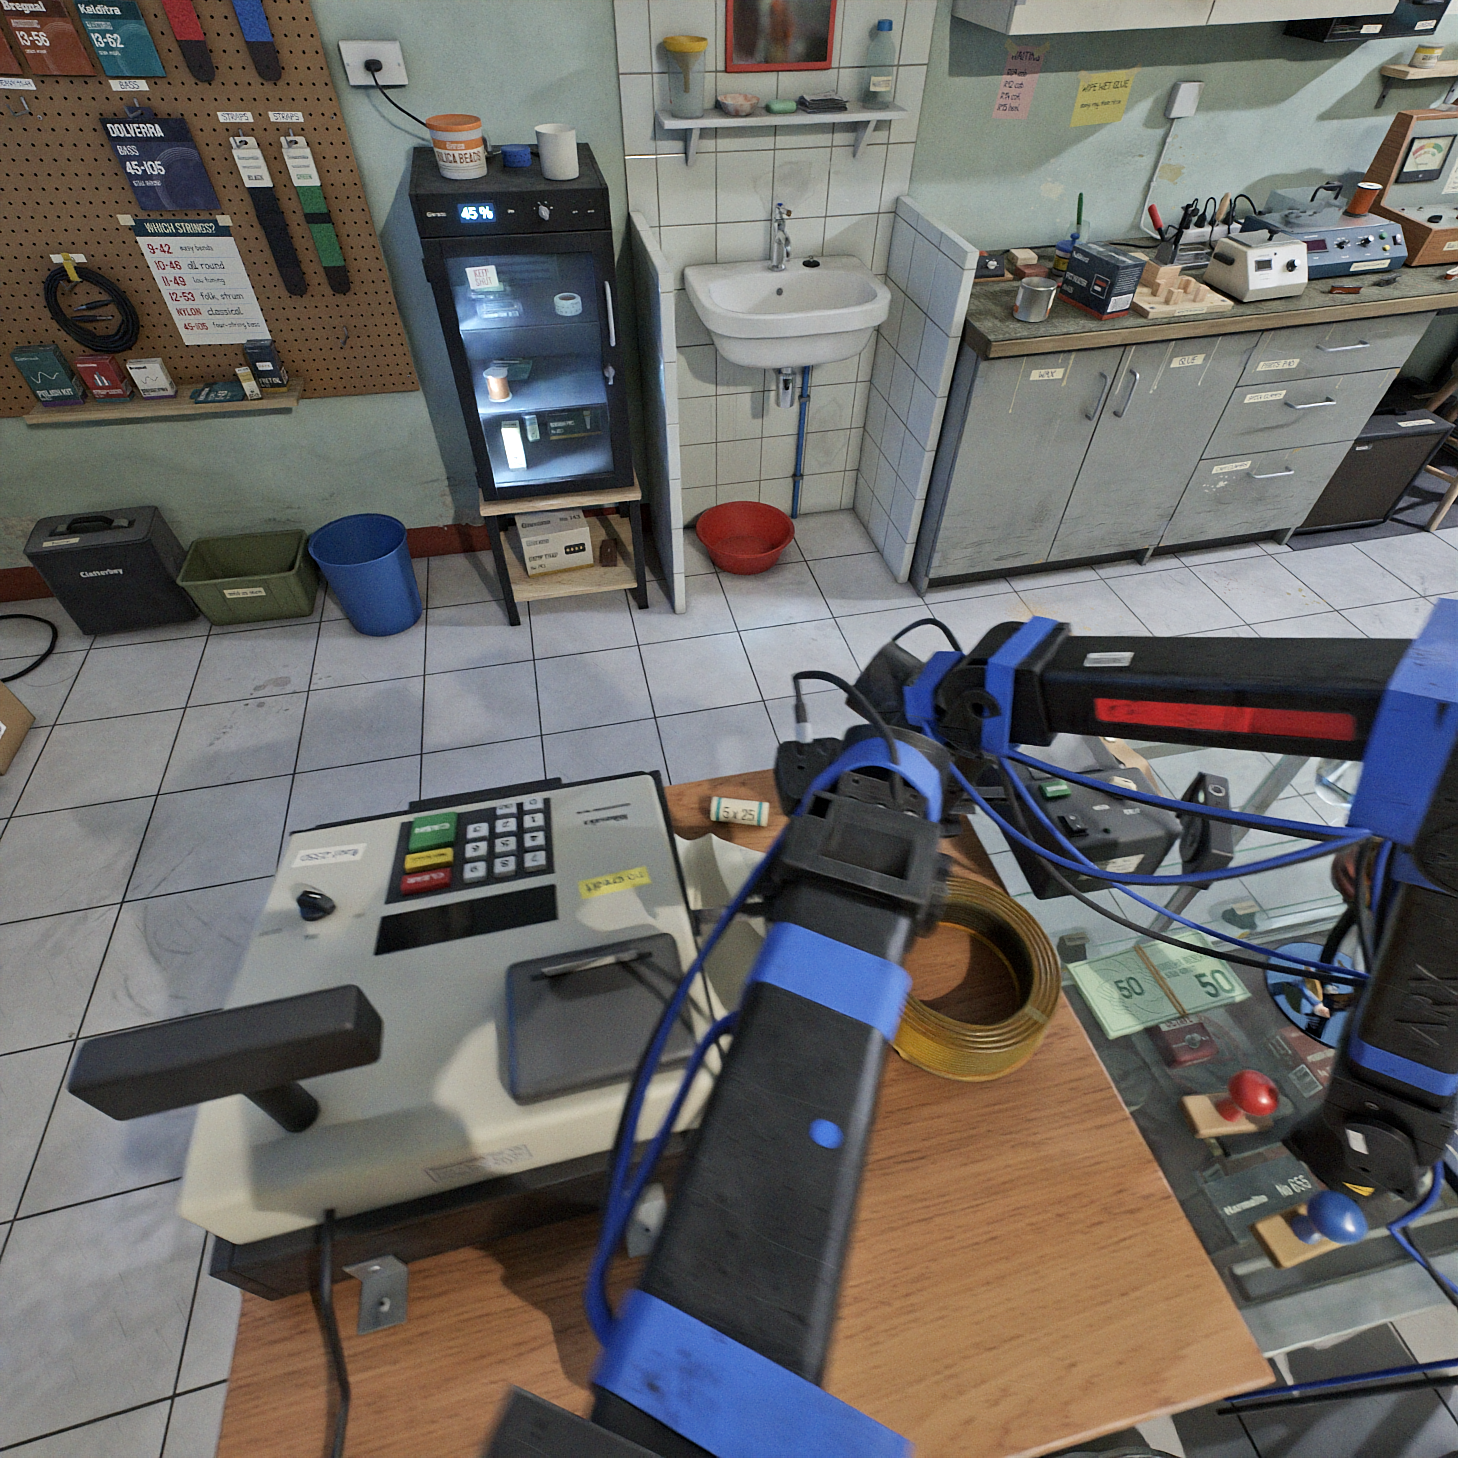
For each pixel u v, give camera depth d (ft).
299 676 7.459
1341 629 8.098
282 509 8.046
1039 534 8.045
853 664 7.672
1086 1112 2.122
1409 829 1.317
